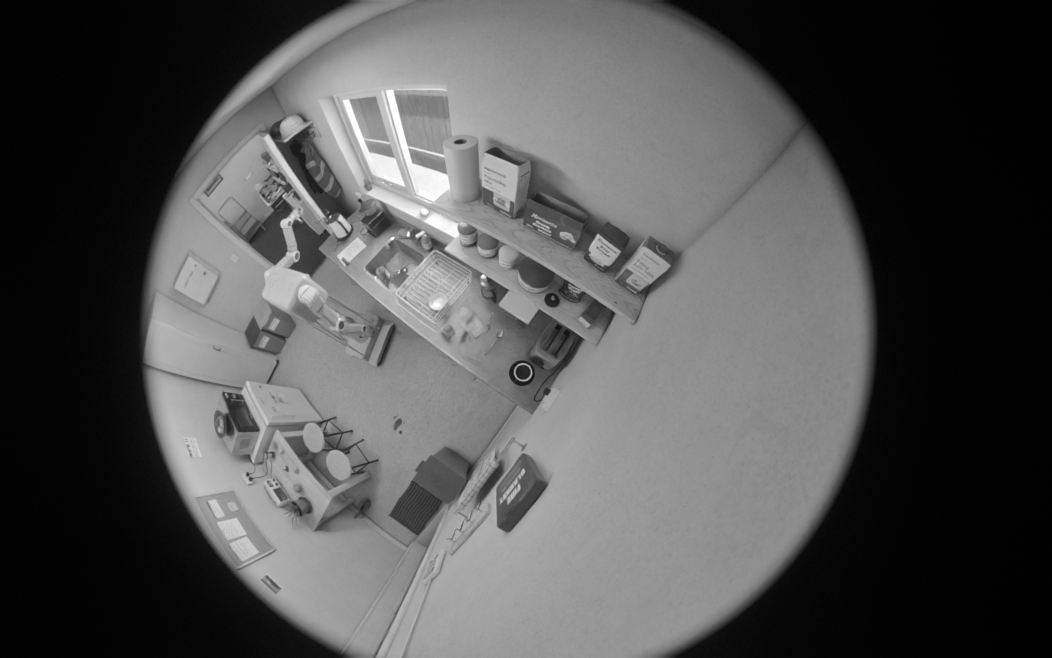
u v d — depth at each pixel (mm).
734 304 245
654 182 435
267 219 2766
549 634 102
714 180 314
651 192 465
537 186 687
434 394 2115
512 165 528
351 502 1621
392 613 582
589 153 477
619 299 663
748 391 158
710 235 401
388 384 2107
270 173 2090
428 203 1335
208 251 795
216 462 568
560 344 1276
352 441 1891
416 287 1403
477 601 252
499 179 596
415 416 2038
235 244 1096
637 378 450
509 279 994
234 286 1286
